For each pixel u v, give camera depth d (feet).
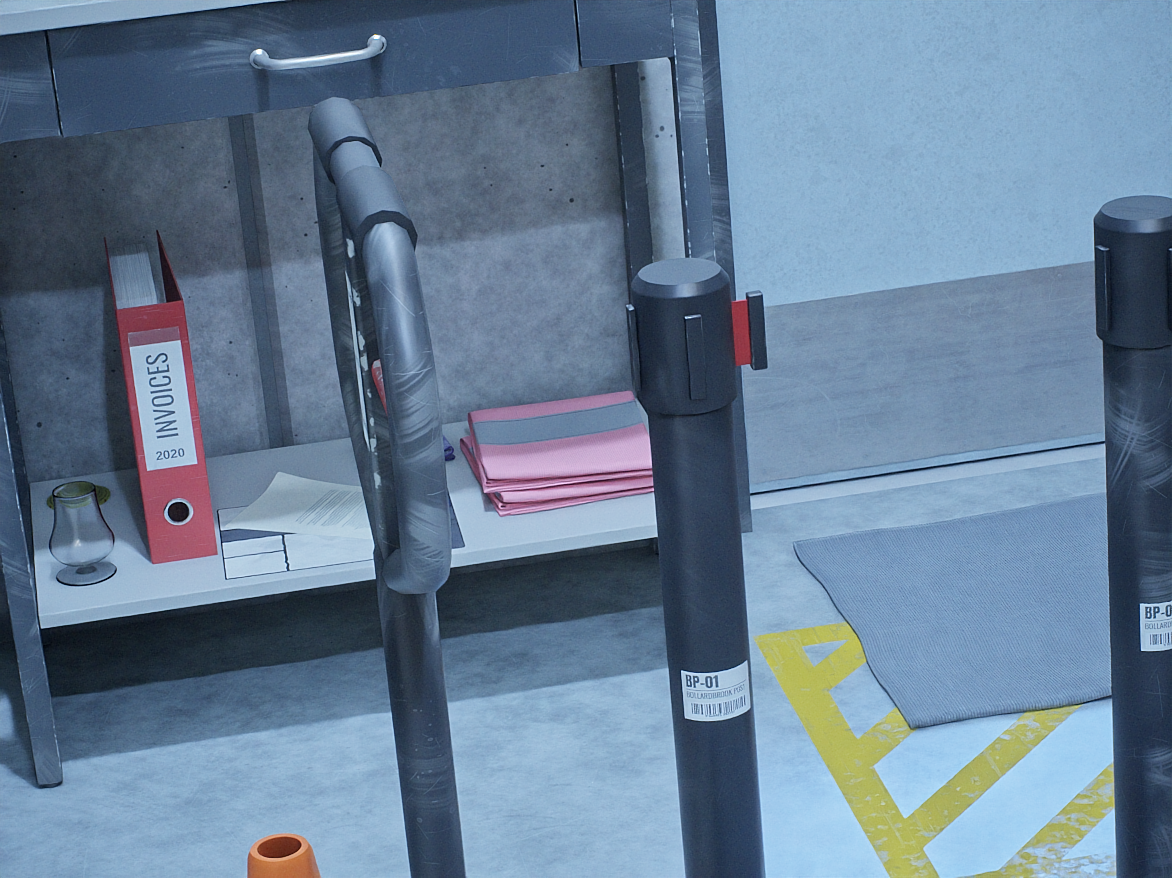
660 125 13.328
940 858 11.250
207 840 11.813
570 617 13.364
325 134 5.925
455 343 13.499
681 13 11.683
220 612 13.700
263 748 12.473
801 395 14.221
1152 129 14.087
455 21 11.538
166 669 13.214
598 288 13.529
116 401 13.317
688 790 8.136
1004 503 14.098
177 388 12.187
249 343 13.343
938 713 12.208
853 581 13.385
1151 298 7.823
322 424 13.517
